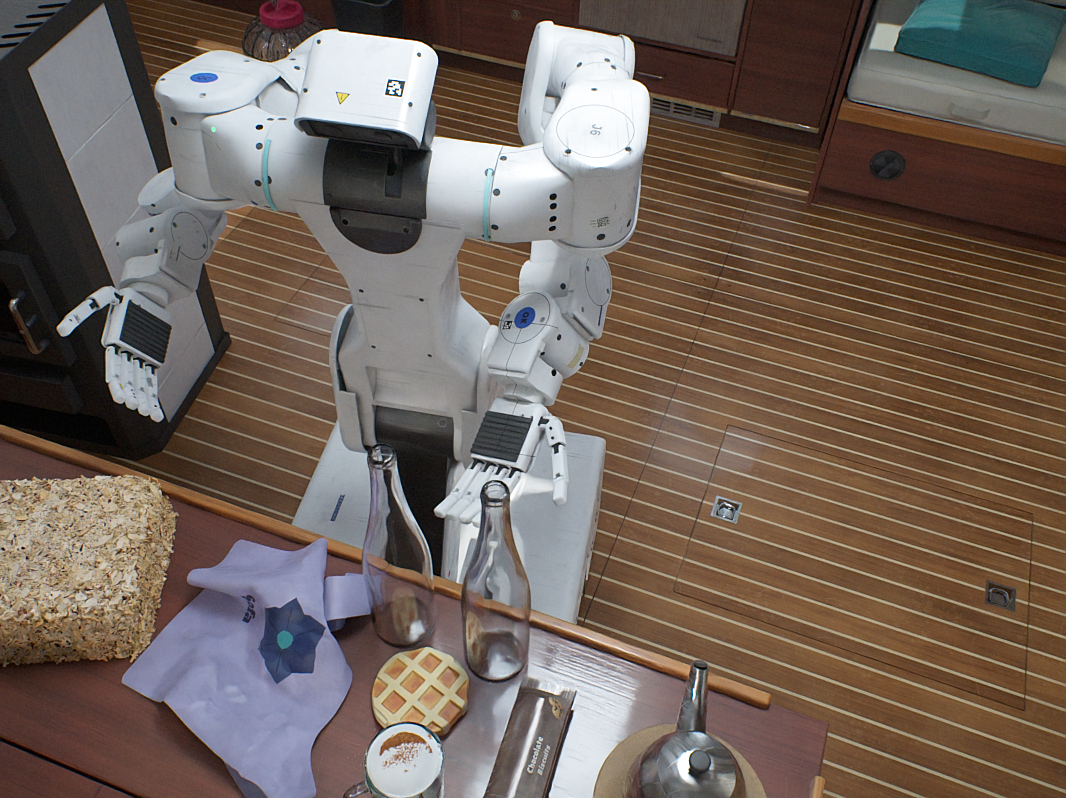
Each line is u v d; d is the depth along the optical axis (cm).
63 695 112.0
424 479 144.0
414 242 106.4
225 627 117.9
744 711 112.8
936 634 200.8
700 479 225.7
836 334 259.3
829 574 209.6
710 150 315.2
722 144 317.7
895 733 186.5
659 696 113.7
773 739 110.7
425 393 134.9
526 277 123.9
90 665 114.5
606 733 110.6
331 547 124.8
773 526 217.5
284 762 105.0
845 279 274.3
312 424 233.9
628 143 101.0
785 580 208.3
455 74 342.5
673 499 221.7
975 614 204.1
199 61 112.5
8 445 136.1
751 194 300.6
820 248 283.2
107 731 109.4
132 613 110.8
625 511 219.1
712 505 220.9
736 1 286.8
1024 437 236.9
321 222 108.0
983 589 208.2
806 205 296.8
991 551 214.7
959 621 202.9
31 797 104.5
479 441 118.8
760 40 293.7
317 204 105.8
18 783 105.4
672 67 309.9
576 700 113.1
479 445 118.5
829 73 293.2
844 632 200.4
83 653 114.6
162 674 113.2
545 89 122.8
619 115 103.5
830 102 299.3
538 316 117.2
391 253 108.6
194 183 111.6
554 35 121.0
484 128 320.5
